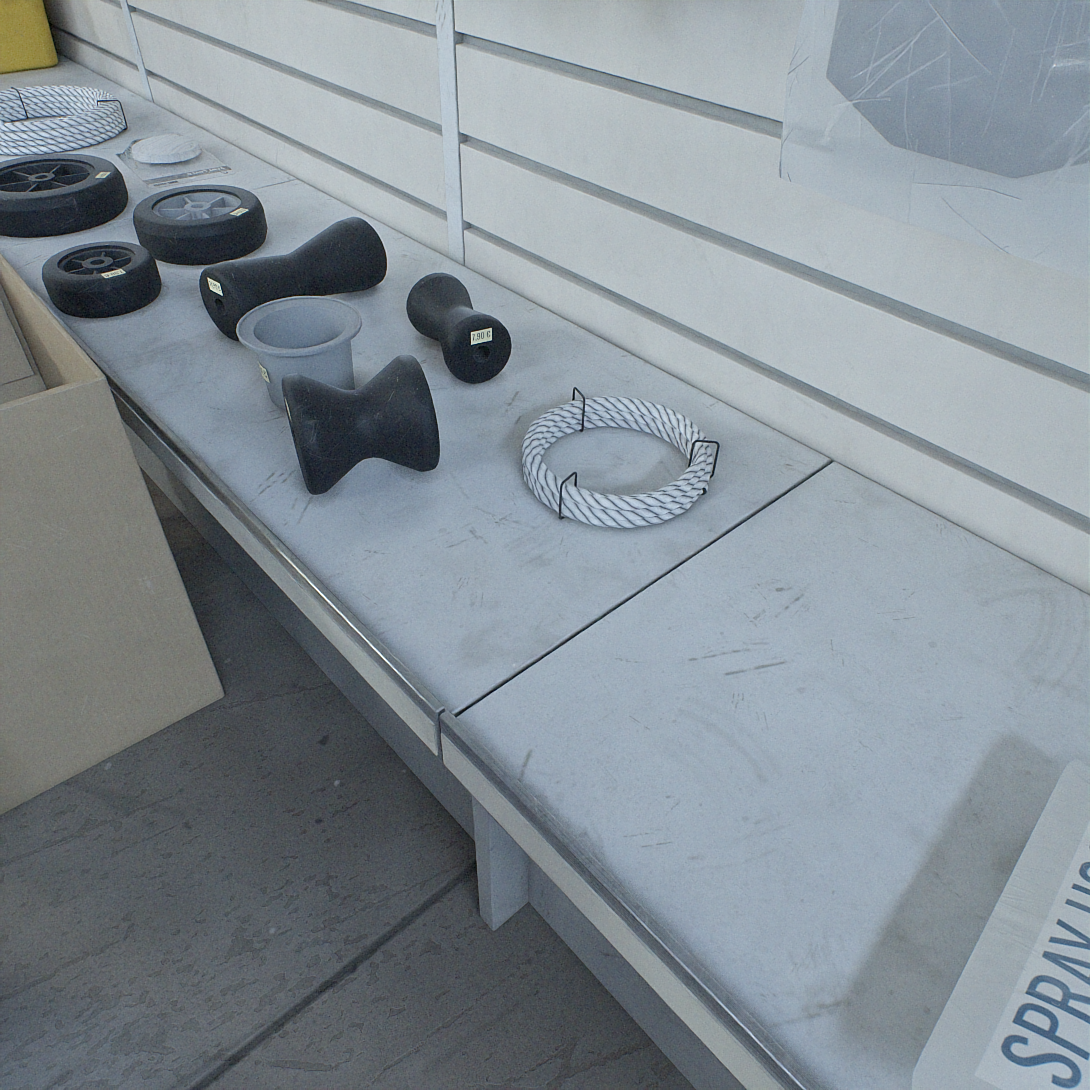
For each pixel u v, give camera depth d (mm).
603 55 757
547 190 888
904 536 681
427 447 677
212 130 1440
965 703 555
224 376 844
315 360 756
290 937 725
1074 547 631
